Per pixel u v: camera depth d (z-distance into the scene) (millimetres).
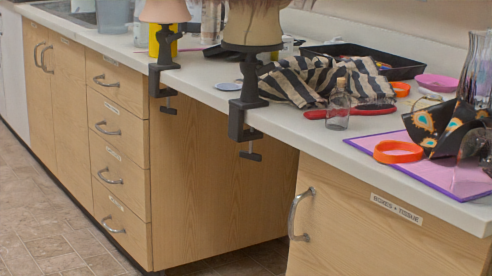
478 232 760
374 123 1111
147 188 1730
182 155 1749
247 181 1917
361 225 1000
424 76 1409
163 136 1691
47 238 2187
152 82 1443
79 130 2107
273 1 1023
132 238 1888
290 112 1156
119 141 1810
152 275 1925
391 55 1535
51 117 2375
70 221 2324
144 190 1727
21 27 2543
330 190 1052
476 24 1379
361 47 1618
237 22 1086
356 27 1694
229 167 1857
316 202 1090
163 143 1700
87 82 1948
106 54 1688
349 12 1732
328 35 1798
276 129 1096
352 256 1033
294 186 2037
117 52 1620
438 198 813
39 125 2556
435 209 819
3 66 2968
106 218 1998
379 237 969
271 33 1094
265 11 1077
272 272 2039
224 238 1957
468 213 771
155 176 1726
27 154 2953
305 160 1094
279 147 1936
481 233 756
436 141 967
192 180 1801
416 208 890
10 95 2937
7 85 2958
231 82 1346
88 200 2182
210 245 1936
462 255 827
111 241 2189
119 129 1792
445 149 891
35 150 2702
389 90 1275
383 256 968
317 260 1119
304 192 1085
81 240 2190
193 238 1887
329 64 1374
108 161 1922
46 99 2389
